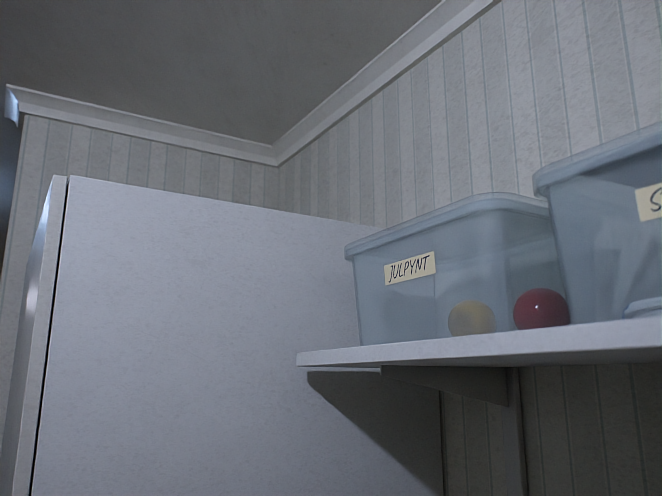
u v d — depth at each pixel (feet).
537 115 2.527
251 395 2.325
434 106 3.182
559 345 1.269
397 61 3.460
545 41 2.540
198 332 2.266
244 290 2.408
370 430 2.583
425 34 3.216
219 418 2.236
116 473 2.004
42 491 1.878
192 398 2.198
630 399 1.999
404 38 3.311
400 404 2.700
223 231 2.415
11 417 2.677
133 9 3.093
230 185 4.732
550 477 2.239
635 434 1.968
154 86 3.896
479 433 2.590
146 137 4.400
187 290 2.279
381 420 2.625
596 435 2.093
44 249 2.044
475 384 2.336
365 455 2.542
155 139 4.434
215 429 2.219
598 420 2.094
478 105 2.869
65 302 2.037
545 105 2.495
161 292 2.223
